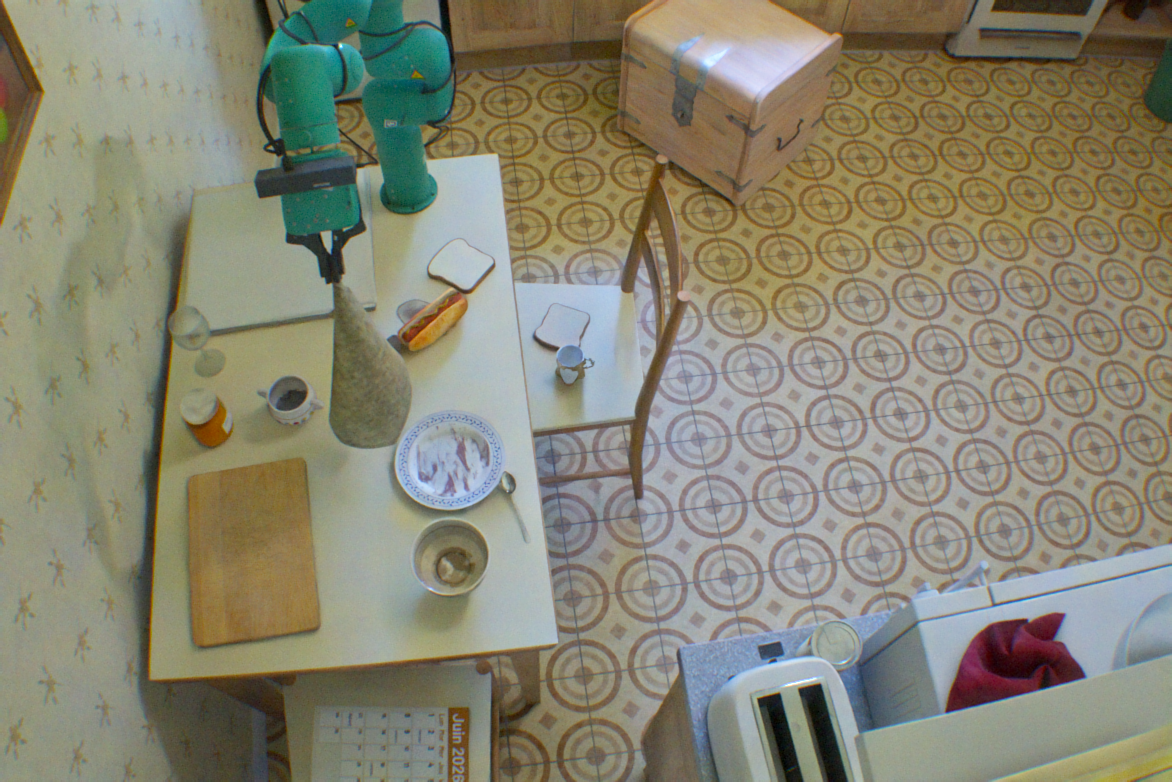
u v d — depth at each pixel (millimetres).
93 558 1317
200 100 2097
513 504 1565
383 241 1845
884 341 2668
